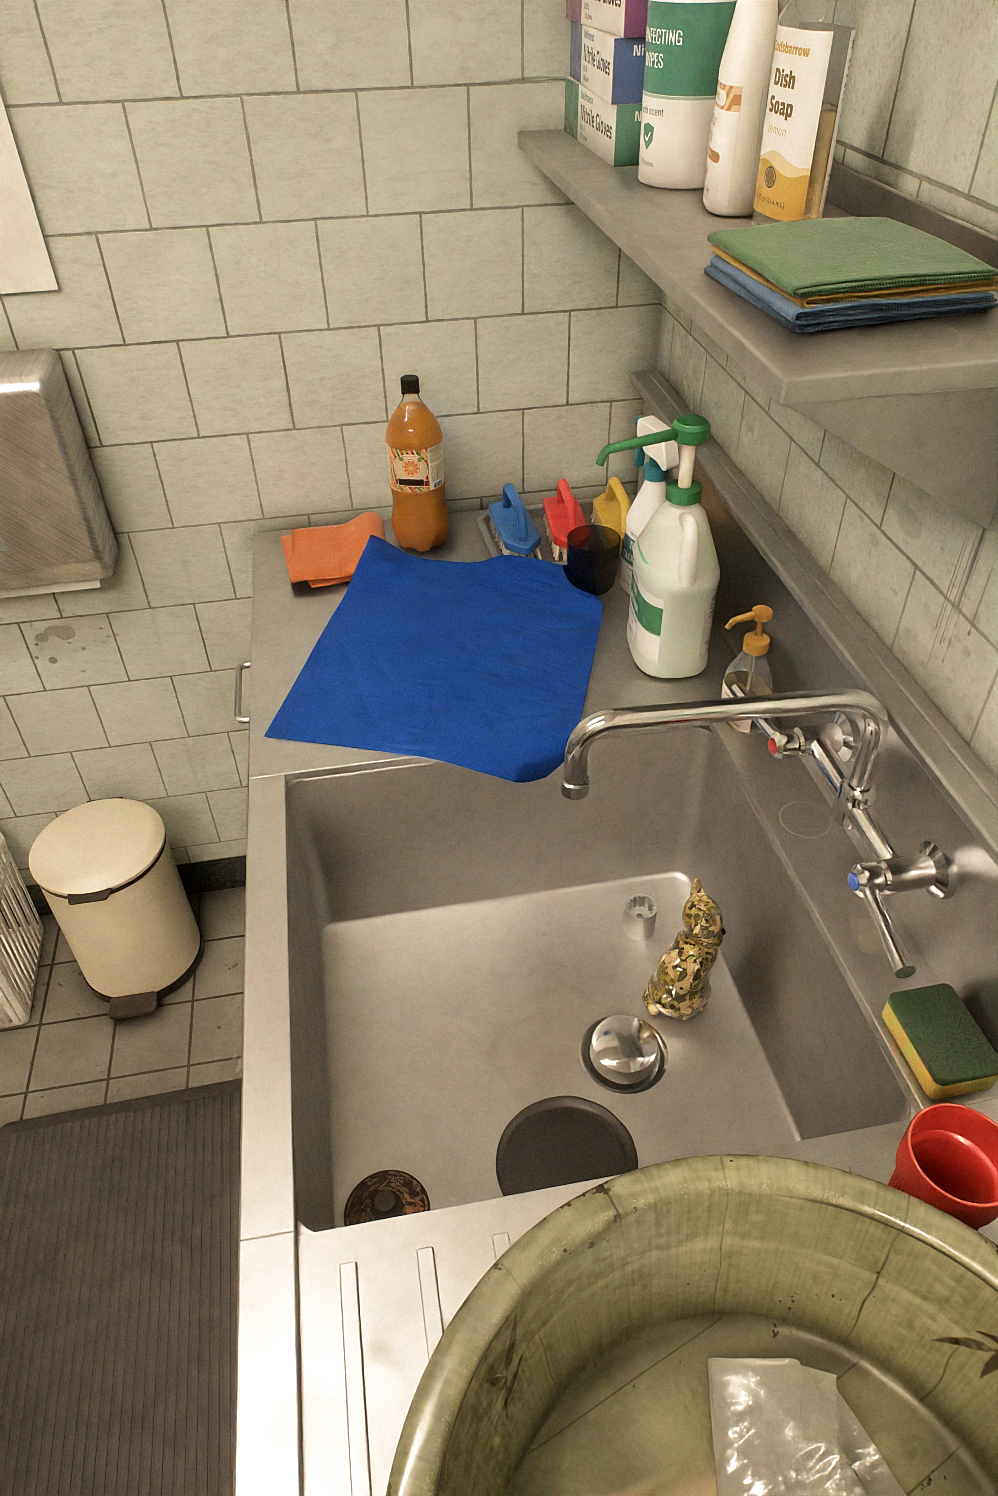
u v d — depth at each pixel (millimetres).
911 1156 721
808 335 711
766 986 1204
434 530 1577
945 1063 863
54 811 2020
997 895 854
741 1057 1240
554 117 1374
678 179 1051
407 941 1387
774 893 1139
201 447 1586
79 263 1386
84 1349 1539
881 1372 693
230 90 1288
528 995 1315
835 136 840
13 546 1502
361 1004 1309
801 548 1170
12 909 2125
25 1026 1988
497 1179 1118
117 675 1836
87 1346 1543
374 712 1297
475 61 1315
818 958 1042
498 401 1624
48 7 1202
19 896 2033
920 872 918
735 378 1317
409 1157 1149
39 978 2076
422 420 1473
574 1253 634
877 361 670
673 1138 1161
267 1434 691
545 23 1302
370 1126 1179
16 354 1431
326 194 1385
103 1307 1584
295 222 1401
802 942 1078
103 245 1377
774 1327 717
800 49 806
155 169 1330
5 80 1240
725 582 1387
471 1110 1193
